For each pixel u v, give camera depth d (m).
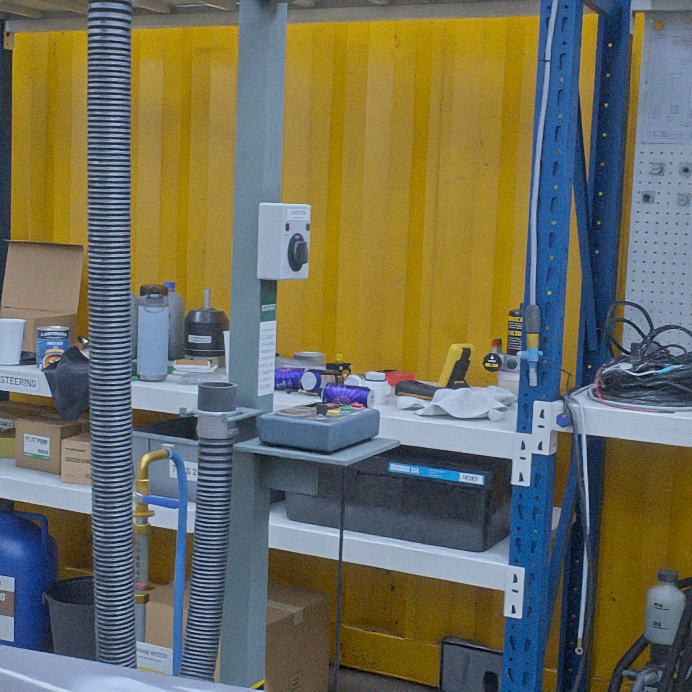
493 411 2.860
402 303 3.633
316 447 2.327
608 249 3.153
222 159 3.854
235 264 2.461
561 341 2.717
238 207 2.447
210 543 2.381
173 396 3.144
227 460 2.387
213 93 3.830
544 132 2.657
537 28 3.345
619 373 2.687
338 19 3.464
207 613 2.384
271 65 2.403
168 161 3.963
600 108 3.190
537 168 2.651
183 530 2.860
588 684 3.310
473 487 2.833
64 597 3.735
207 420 2.368
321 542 2.983
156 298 3.213
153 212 3.994
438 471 2.853
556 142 2.640
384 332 3.668
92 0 1.896
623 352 3.163
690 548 3.275
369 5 3.431
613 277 3.171
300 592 3.559
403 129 3.586
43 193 4.204
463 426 2.792
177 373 3.412
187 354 3.568
